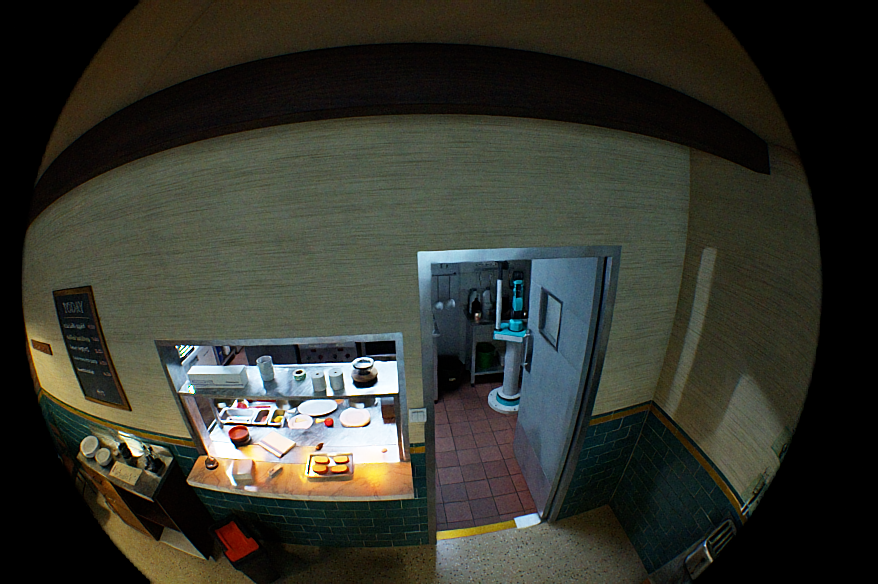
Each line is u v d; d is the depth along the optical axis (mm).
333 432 1941
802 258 634
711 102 660
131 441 1550
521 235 1404
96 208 1142
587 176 1350
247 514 1802
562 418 1926
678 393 1552
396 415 1628
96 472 1165
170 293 1326
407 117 1223
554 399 2057
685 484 1320
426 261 1398
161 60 419
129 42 267
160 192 1187
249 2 342
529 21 490
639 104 695
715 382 1253
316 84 633
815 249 494
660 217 1438
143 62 383
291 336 1442
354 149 1242
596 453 1878
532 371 2463
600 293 1577
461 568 1786
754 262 997
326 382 1668
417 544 2002
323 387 1596
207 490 1717
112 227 1190
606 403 1746
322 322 1436
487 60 647
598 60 633
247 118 636
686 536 1111
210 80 593
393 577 1725
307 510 1803
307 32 514
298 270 1360
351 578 1695
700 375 1380
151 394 1472
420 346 1511
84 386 1409
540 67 658
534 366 2421
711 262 1309
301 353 3358
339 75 632
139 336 1368
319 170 1252
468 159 1293
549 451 2094
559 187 1356
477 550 1929
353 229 1334
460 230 1375
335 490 1498
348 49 615
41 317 1220
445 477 2675
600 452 1881
